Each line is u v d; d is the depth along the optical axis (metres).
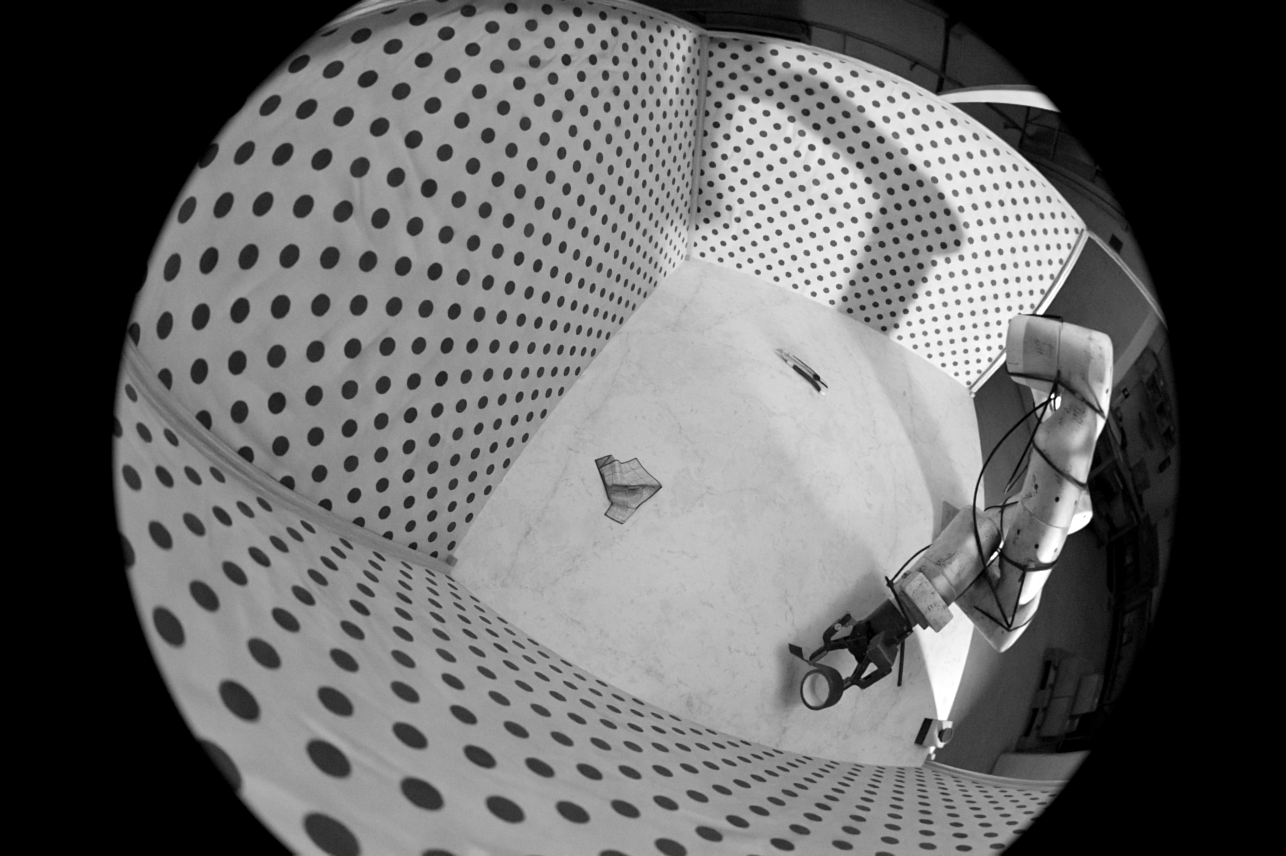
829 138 0.520
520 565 0.608
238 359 0.126
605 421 0.765
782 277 1.008
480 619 0.453
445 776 0.097
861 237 0.727
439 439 0.473
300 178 0.096
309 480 0.259
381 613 0.234
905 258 0.687
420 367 0.381
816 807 0.186
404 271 0.286
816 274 0.926
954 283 0.629
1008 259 0.424
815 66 0.334
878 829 0.111
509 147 0.299
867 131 0.437
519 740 0.187
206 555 0.057
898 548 0.606
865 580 0.579
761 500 0.672
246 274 0.098
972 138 0.232
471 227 0.339
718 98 0.551
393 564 0.390
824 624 0.543
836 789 0.241
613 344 0.884
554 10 0.132
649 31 0.269
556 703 0.306
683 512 0.662
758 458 0.719
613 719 0.338
